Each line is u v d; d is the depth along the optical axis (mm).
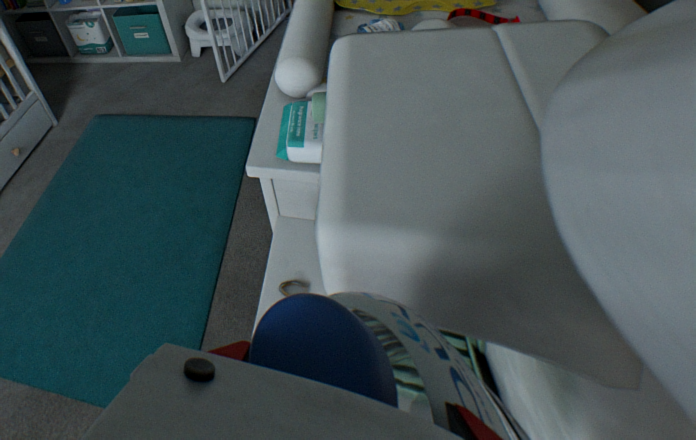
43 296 1564
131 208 1779
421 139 269
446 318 235
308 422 78
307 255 556
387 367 116
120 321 1423
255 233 1564
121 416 73
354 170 263
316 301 122
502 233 214
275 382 89
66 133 2297
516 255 207
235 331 1322
